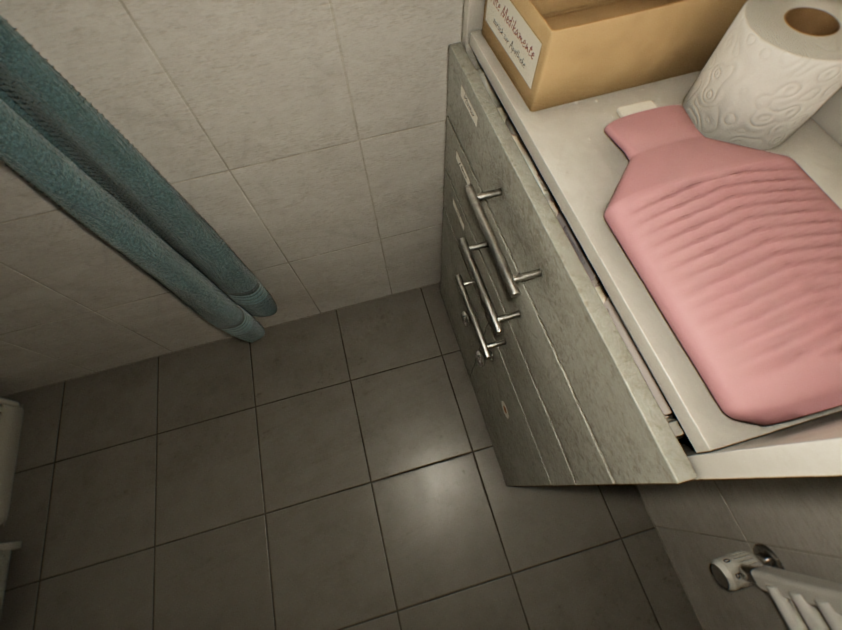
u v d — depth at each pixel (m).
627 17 0.386
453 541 1.025
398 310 1.322
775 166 0.353
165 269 0.697
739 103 0.383
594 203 0.397
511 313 0.558
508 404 0.763
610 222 0.357
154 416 1.204
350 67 0.621
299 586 0.998
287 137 0.702
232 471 1.125
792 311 0.289
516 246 0.505
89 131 0.529
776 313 0.288
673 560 0.976
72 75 0.531
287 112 0.660
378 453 1.127
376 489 1.087
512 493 1.067
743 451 0.258
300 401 1.203
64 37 0.492
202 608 0.987
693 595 0.931
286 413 1.189
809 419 0.300
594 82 0.446
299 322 1.320
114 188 0.631
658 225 0.334
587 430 0.439
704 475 0.301
